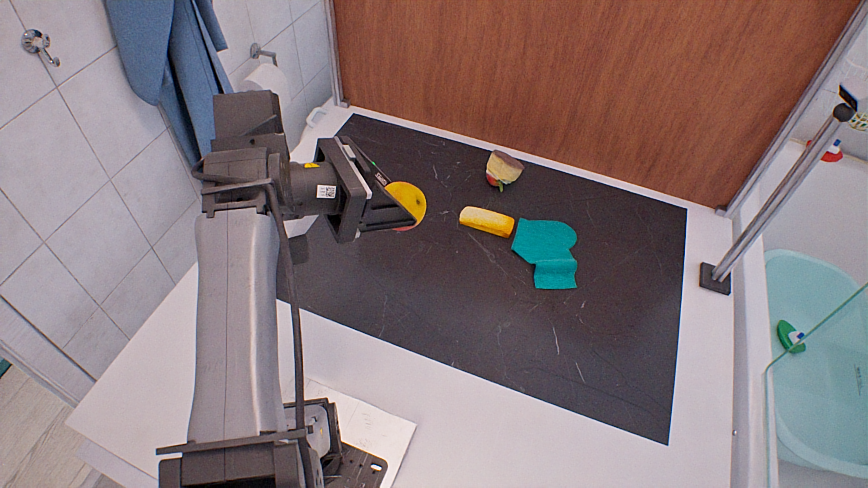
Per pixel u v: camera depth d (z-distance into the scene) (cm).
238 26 130.7
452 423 75.0
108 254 111.9
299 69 167.0
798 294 158.3
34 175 87.9
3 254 86.1
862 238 156.9
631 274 94.3
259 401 30.9
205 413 30.2
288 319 85.6
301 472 30.0
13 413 143.3
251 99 44.6
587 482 69.8
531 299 89.9
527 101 105.8
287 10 149.3
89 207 102.8
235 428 29.8
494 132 115.4
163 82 101.2
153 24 89.4
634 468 71.2
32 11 77.3
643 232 101.4
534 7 90.1
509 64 101.0
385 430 72.7
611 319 87.7
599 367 81.6
